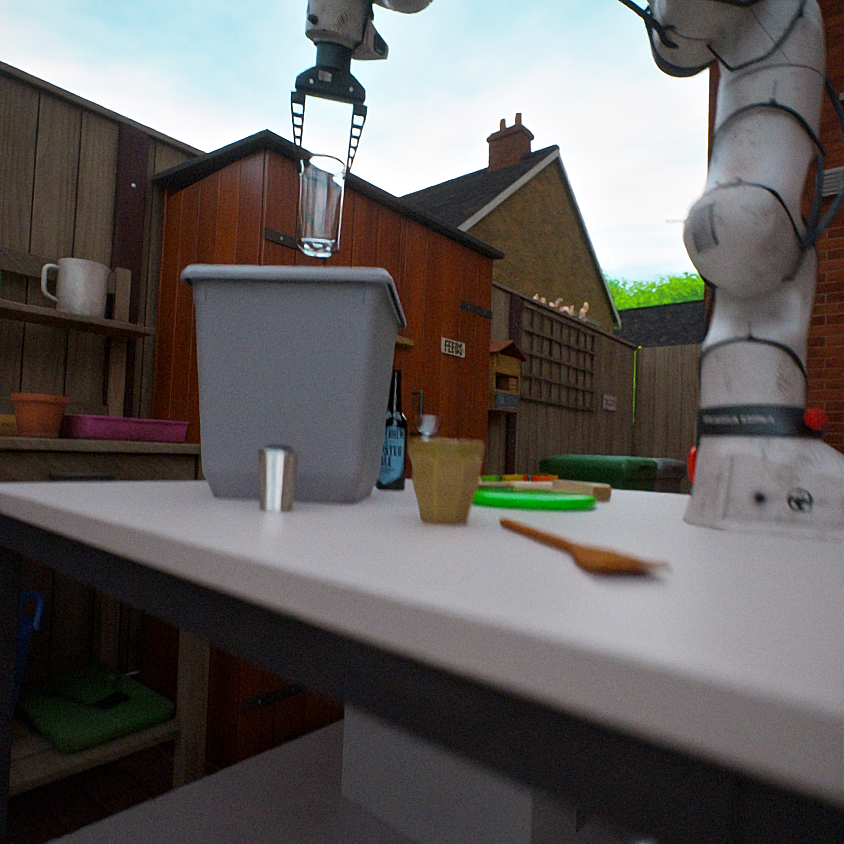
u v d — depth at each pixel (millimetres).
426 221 1864
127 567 520
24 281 1528
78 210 1624
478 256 2109
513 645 249
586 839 934
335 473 757
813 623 266
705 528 646
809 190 4065
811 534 584
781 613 282
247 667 1399
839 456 618
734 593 323
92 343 1657
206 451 766
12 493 731
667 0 695
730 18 670
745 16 662
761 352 646
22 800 1367
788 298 685
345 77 832
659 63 791
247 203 1471
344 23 791
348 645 329
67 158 1601
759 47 658
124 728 1246
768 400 643
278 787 1062
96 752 1183
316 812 993
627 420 4714
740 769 200
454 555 413
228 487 771
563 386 3854
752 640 237
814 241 644
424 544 458
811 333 4021
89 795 1403
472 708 273
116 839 904
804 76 644
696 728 200
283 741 1481
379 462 936
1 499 752
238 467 764
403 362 1809
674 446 4586
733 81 684
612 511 819
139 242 1727
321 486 762
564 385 3865
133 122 1720
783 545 529
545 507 786
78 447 1099
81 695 1342
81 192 1629
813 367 4003
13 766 1120
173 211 1731
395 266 1776
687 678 203
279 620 372
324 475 758
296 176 1491
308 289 750
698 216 629
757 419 640
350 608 315
